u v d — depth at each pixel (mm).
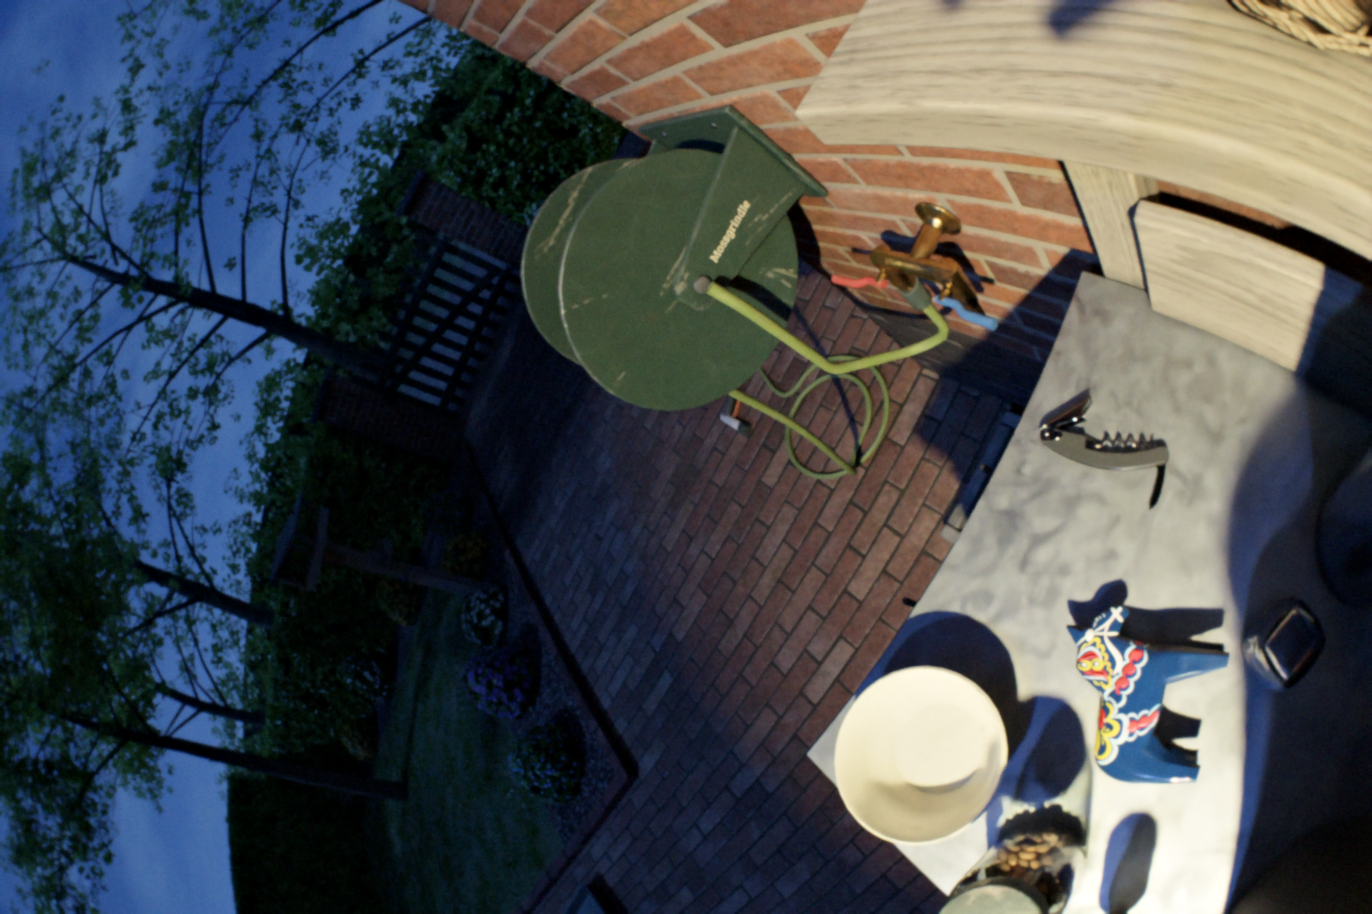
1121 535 310
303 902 3005
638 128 765
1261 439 233
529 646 2499
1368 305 106
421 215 3478
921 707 382
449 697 3106
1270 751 161
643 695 1873
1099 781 257
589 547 2408
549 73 680
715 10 385
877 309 1157
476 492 3614
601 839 1777
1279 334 202
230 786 3651
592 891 1647
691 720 1672
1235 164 63
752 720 1507
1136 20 77
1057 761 288
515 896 1995
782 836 1280
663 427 2266
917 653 407
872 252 632
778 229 716
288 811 3937
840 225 801
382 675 4081
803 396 1744
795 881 1185
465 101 11130
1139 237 258
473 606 2780
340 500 3820
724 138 659
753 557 1712
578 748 1999
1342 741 109
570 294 612
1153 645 250
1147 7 73
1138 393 323
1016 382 1031
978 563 394
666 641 1877
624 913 1555
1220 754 193
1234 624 221
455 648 3214
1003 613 364
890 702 390
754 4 354
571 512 2616
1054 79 99
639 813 1691
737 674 1606
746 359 779
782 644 1526
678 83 576
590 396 2824
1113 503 321
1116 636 273
